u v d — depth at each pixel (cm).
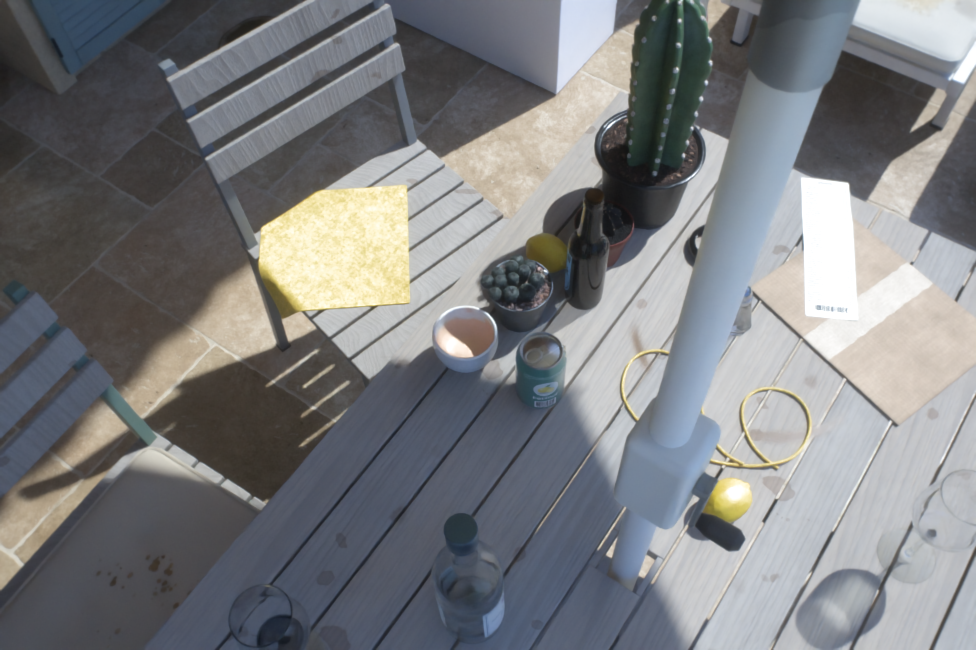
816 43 43.5
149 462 152.0
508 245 141.8
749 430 125.1
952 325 132.2
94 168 250.3
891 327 132.2
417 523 119.5
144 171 249.4
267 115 258.8
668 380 74.3
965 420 125.2
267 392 214.2
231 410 212.0
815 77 45.4
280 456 205.8
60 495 202.3
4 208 244.0
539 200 146.2
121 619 138.8
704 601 113.6
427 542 118.2
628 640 111.4
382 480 122.7
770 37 44.4
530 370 118.4
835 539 117.1
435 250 177.1
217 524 146.2
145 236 238.2
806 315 133.7
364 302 171.1
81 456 206.9
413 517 119.9
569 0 236.4
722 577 115.0
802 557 116.1
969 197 238.3
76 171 250.0
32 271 233.3
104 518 146.8
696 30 113.5
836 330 132.3
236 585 115.9
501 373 130.5
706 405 127.2
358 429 126.6
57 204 244.3
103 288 230.1
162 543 144.9
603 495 120.9
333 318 169.8
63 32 252.4
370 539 118.6
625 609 113.3
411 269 175.0
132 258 234.7
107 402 146.7
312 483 122.7
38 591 141.4
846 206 144.0
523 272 127.3
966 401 126.5
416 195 184.1
